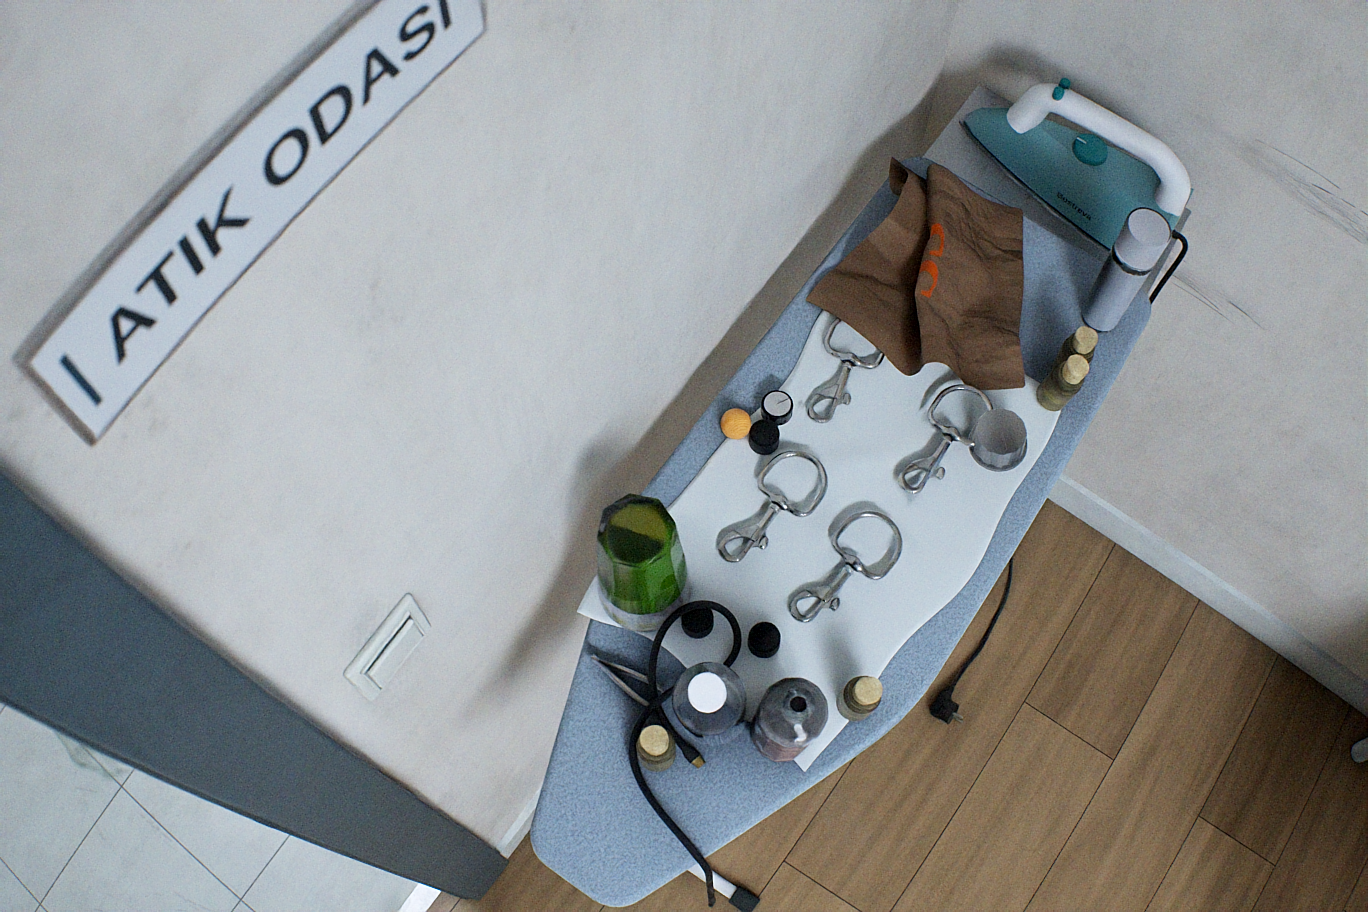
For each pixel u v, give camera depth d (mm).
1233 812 1901
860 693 1024
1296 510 1690
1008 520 1167
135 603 560
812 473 1180
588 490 1190
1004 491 1177
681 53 801
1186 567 2004
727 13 825
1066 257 1288
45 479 474
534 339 870
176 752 680
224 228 489
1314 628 1896
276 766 832
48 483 478
